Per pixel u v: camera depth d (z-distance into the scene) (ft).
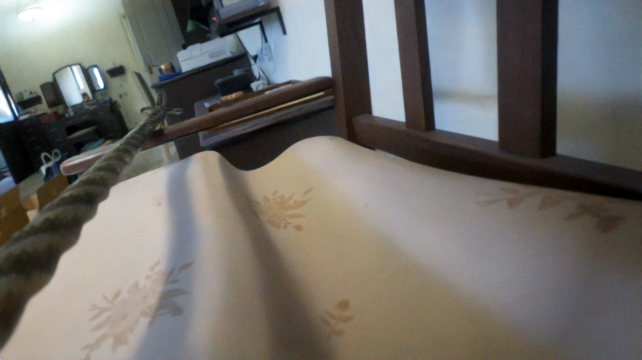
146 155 11.661
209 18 10.305
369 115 1.352
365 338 0.501
